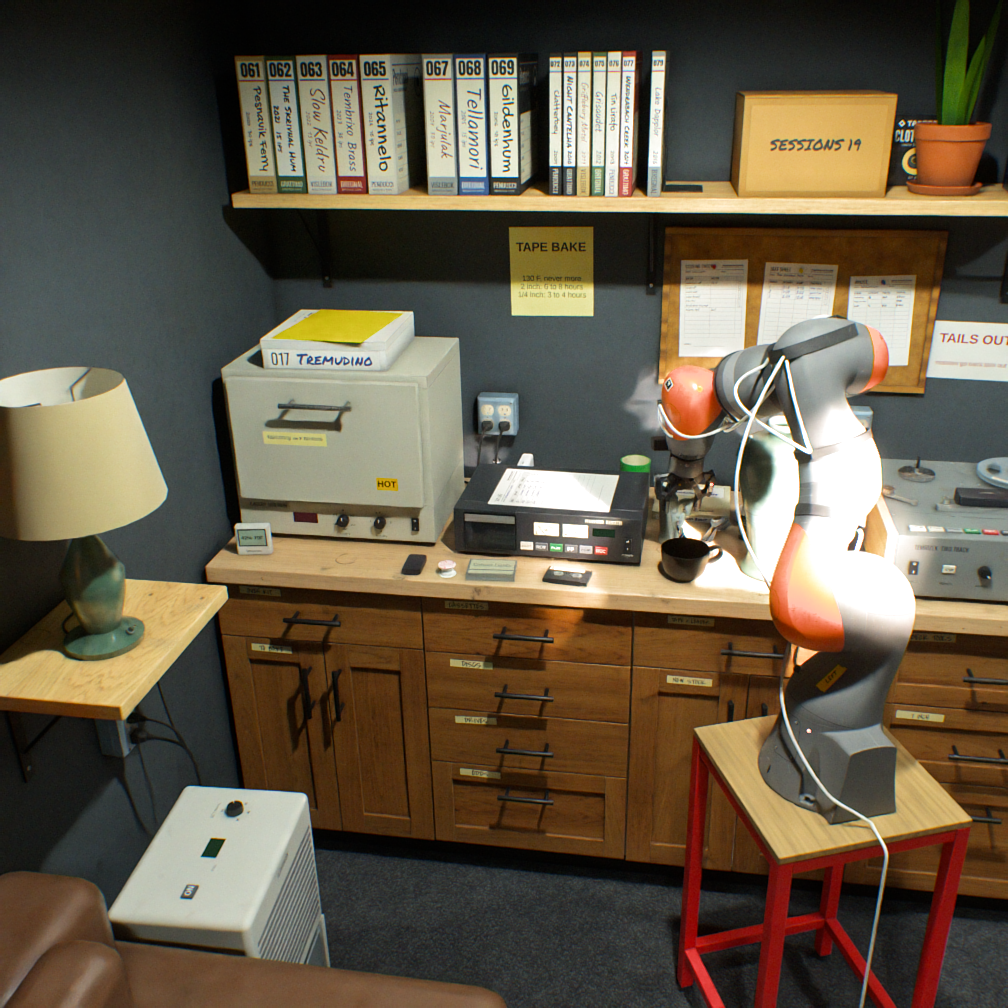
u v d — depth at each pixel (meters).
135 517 1.529
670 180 2.423
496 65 2.110
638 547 2.277
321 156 2.241
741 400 1.904
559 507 2.312
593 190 2.184
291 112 2.211
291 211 2.596
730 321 2.521
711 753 1.944
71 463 1.456
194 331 2.261
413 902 2.531
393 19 2.376
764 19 2.256
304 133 2.226
